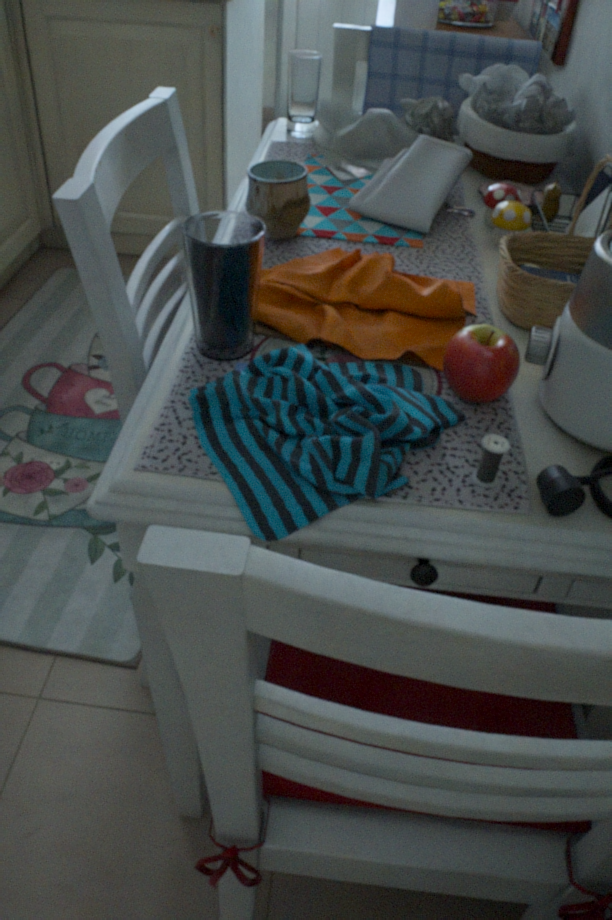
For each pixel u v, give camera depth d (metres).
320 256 0.945
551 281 0.827
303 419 0.699
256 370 0.748
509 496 0.657
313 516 0.632
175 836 1.118
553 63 1.560
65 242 2.617
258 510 0.634
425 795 0.551
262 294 0.857
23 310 2.280
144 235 2.517
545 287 0.834
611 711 0.806
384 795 0.551
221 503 0.640
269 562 0.362
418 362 0.810
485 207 1.192
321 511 0.633
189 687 0.473
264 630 0.396
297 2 3.602
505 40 1.458
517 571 0.664
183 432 0.698
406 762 0.515
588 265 0.664
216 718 0.506
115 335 0.801
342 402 0.722
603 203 1.003
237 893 0.775
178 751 0.983
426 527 0.633
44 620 1.405
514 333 0.882
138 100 2.212
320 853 0.691
